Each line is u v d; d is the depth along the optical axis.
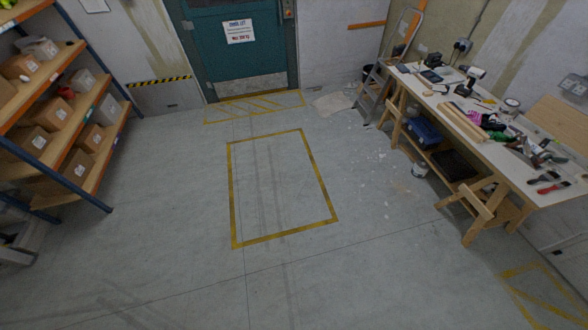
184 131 2.911
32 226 1.936
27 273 1.815
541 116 1.547
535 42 1.519
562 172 1.323
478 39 1.884
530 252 1.788
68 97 2.229
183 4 2.337
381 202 2.130
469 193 1.642
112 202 2.234
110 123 2.540
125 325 1.564
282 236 1.944
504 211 1.747
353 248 1.857
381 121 2.666
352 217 2.039
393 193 2.190
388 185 2.253
